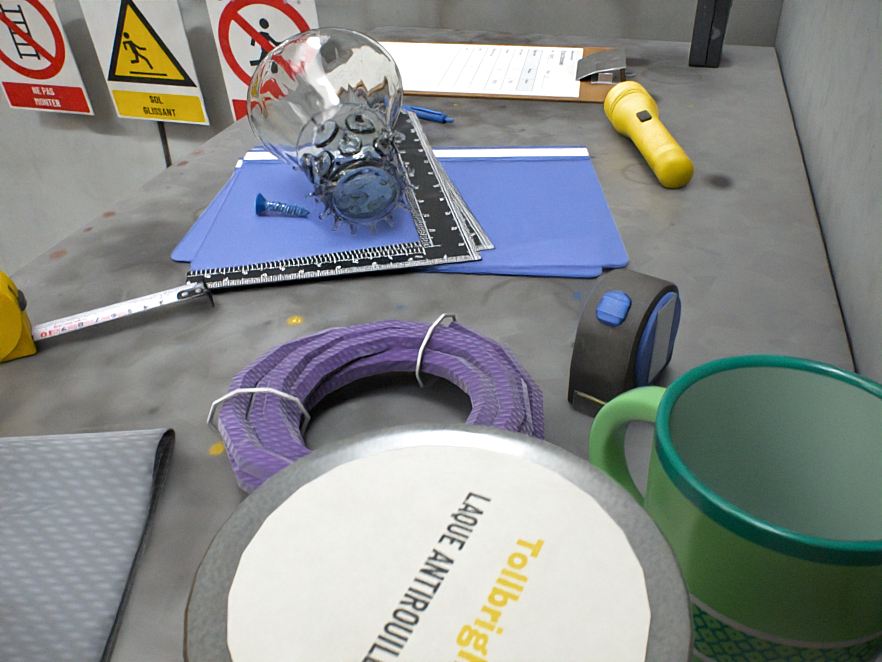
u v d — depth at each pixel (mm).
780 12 1069
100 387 453
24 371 467
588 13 1138
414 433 218
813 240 592
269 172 698
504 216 621
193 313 518
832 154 617
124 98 1367
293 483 204
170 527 364
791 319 502
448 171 694
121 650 311
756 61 999
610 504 197
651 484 259
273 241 593
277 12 1186
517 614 170
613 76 936
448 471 207
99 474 373
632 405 294
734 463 302
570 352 476
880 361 423
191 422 426
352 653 163
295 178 686
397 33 1144
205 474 392
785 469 299
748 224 615
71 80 1373
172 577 340
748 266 560
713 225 615
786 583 221
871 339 445
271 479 204
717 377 279
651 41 1088
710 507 225
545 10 1152
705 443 293
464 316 510
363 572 180
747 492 309
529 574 179
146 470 374
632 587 176
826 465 288
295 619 170
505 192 657
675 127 800
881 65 508
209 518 368
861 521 281
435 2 1189
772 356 281
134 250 593
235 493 382
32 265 576
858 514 282
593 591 175
